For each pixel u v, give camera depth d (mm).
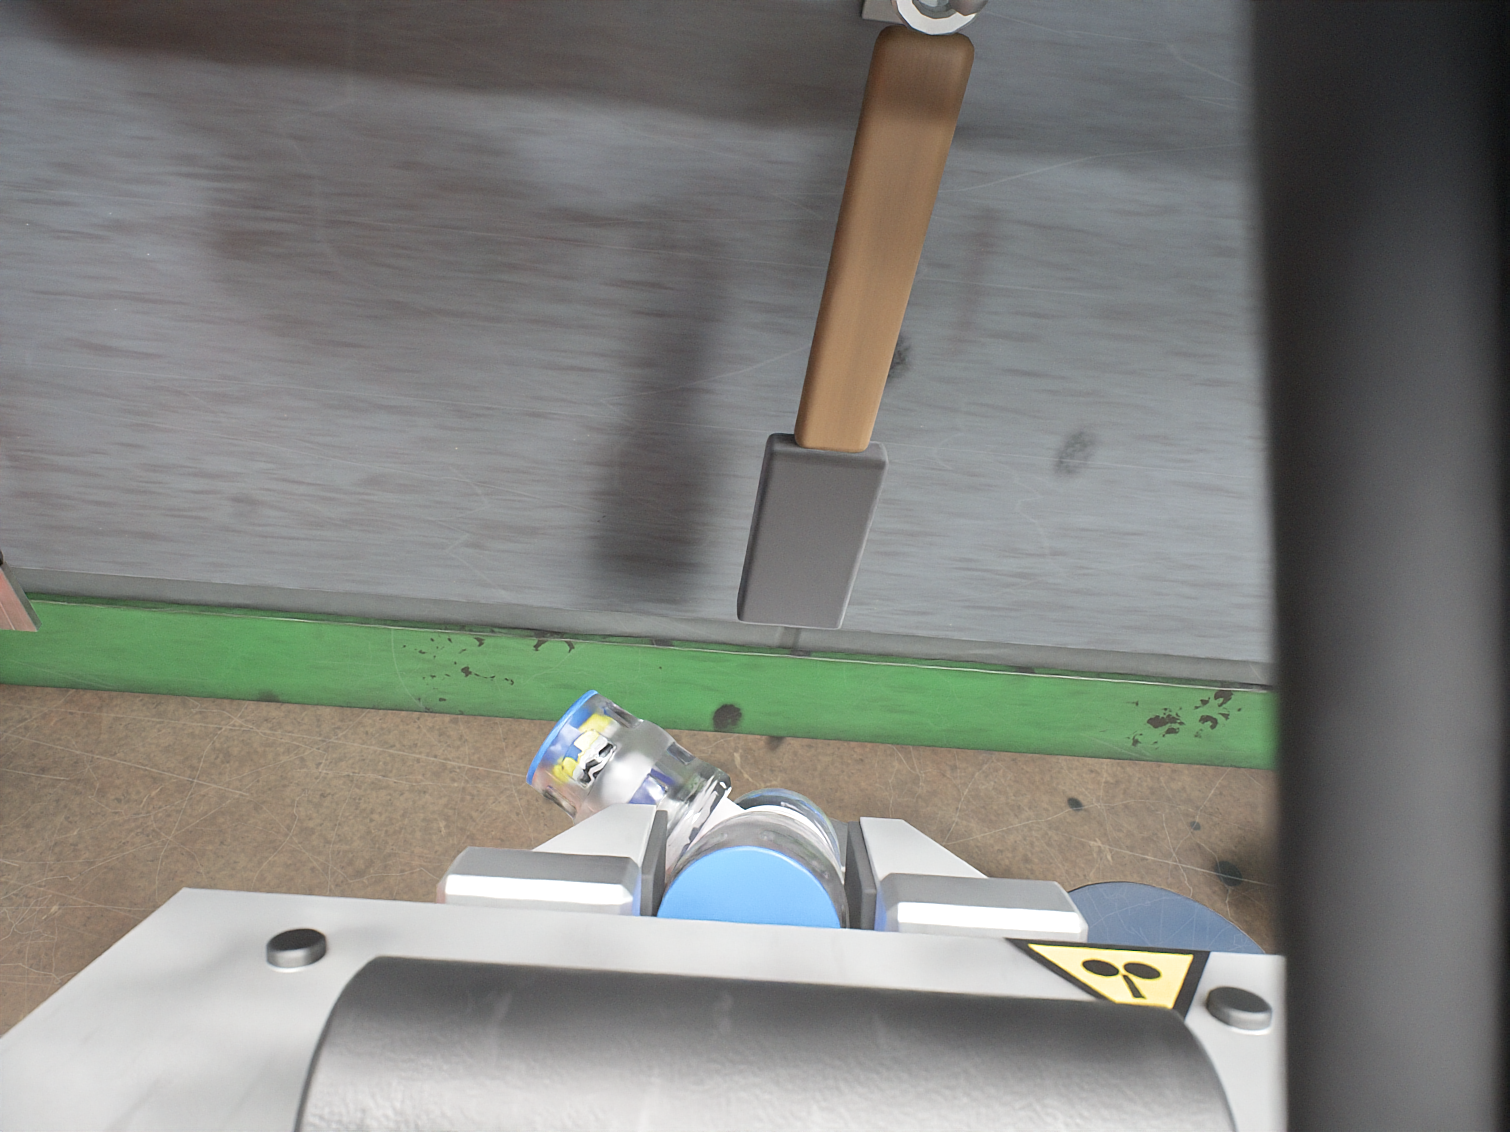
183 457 370
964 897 135
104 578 457
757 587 349
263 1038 99
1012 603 422
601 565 407
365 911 124
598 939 120
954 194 302
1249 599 420
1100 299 326
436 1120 79
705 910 150
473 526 393
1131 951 122
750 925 125
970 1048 83
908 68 234
